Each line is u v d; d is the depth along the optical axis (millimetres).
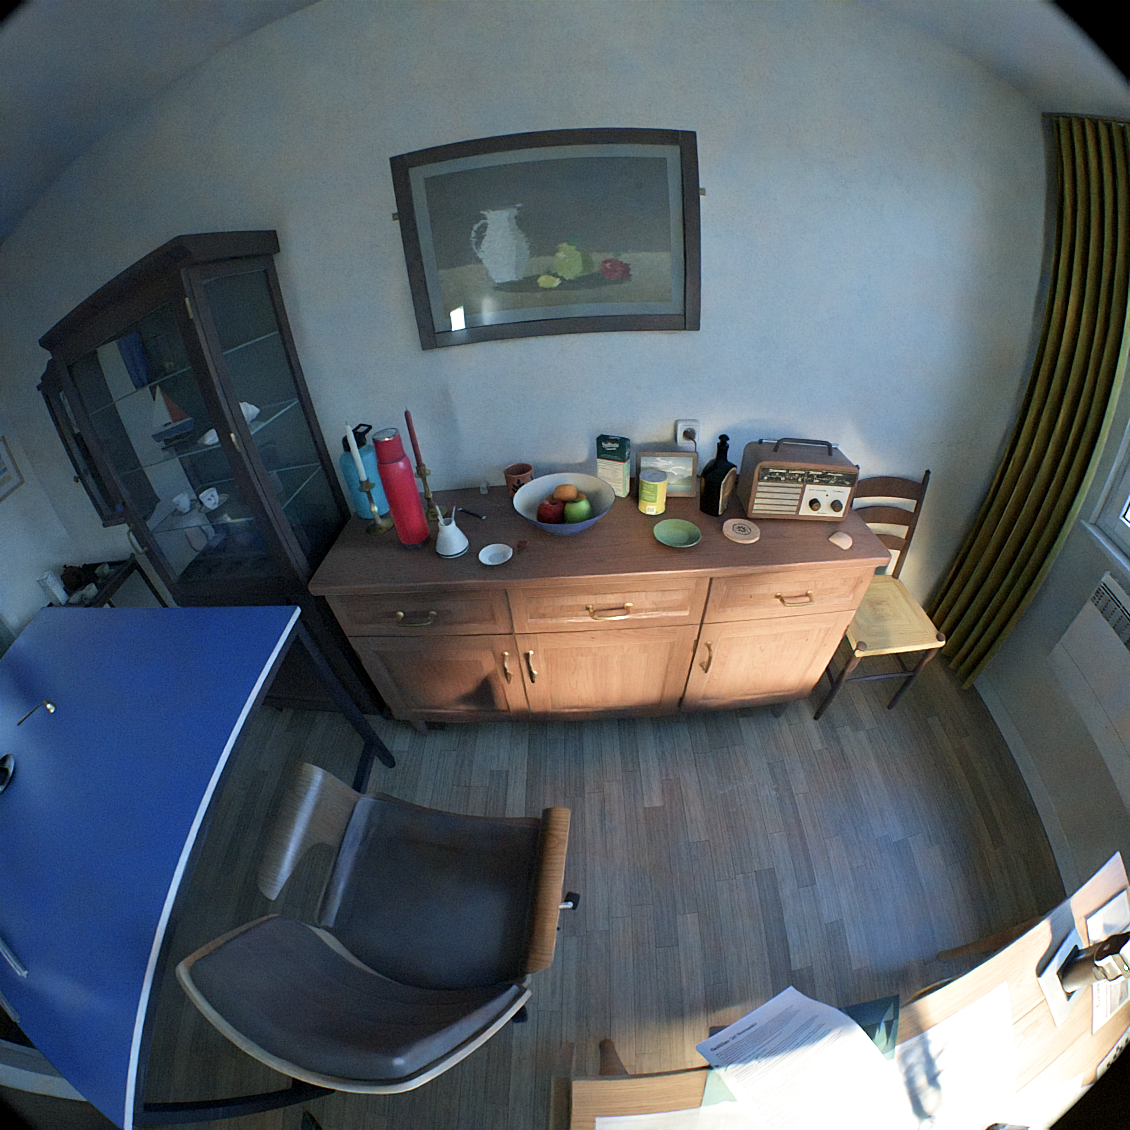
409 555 1125
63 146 389
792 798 1255
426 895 782
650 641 1150
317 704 1590
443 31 541
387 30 520
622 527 1131
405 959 667
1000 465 1100
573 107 698
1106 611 637
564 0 478
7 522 1164
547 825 717
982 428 1098
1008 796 940
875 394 1106
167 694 809
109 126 472
